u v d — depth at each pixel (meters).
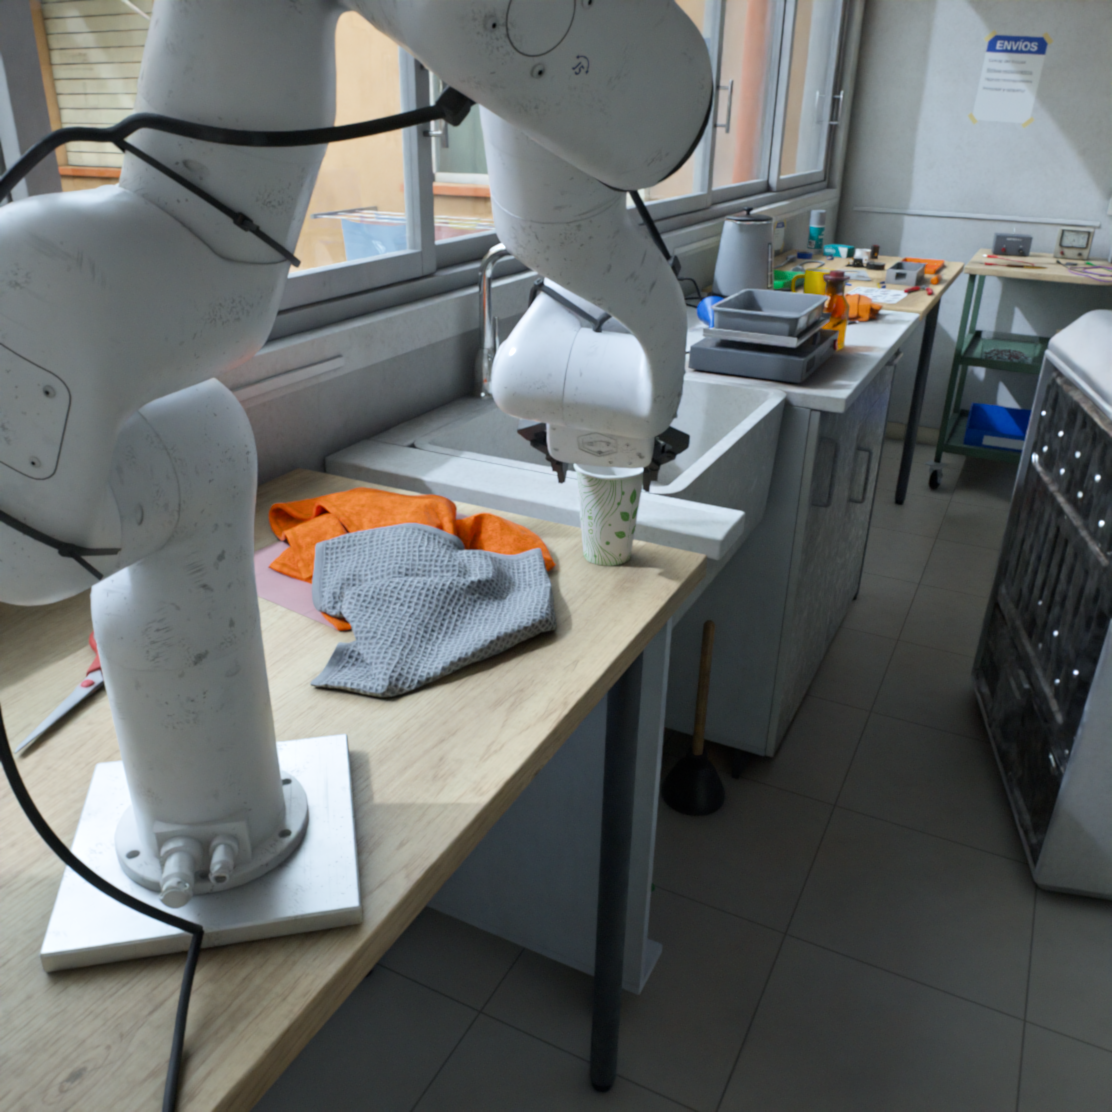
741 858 1.900
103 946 0.560
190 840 0.588
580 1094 1.439
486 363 1.649
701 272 2.685
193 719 0.562
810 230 3.371
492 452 1.634
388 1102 1.423
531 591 0.970
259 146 0.399
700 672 1.933
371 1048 1.505
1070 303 3.817
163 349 0.407
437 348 1.594
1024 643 2.050
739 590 1.946
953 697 2.430
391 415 1.518
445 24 0.364
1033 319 3.900
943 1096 1.439
